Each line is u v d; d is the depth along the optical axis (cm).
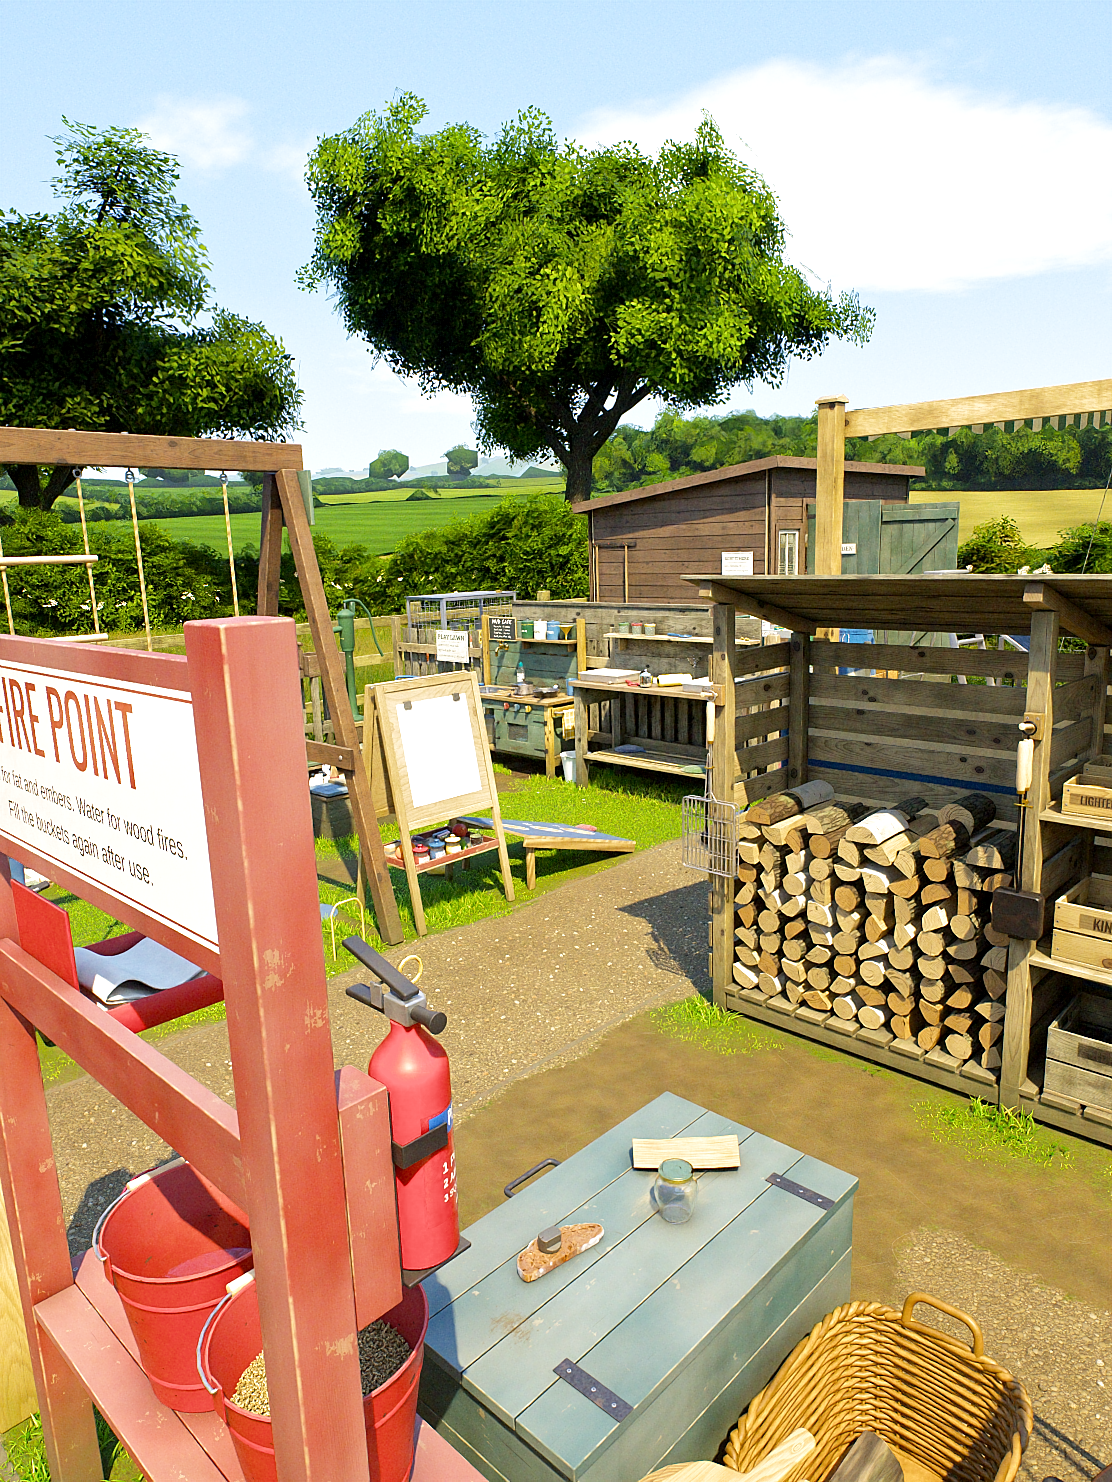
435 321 1959.0
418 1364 123.0
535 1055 324.6
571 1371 147.4
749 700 347.4
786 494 903.8
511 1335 154.7
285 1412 96.3
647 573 998.4
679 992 366.7
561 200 1999.8
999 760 321.9
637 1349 151.3
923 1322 209.8
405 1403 120.6
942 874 288.9
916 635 1038.6
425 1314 125.5
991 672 318.9
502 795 664.1
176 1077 111.0
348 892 485.6
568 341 1860.6
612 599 1037.1
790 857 324.8
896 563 1039.0
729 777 333.4
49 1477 179.2
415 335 1992.1
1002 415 327.4
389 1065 99.5
